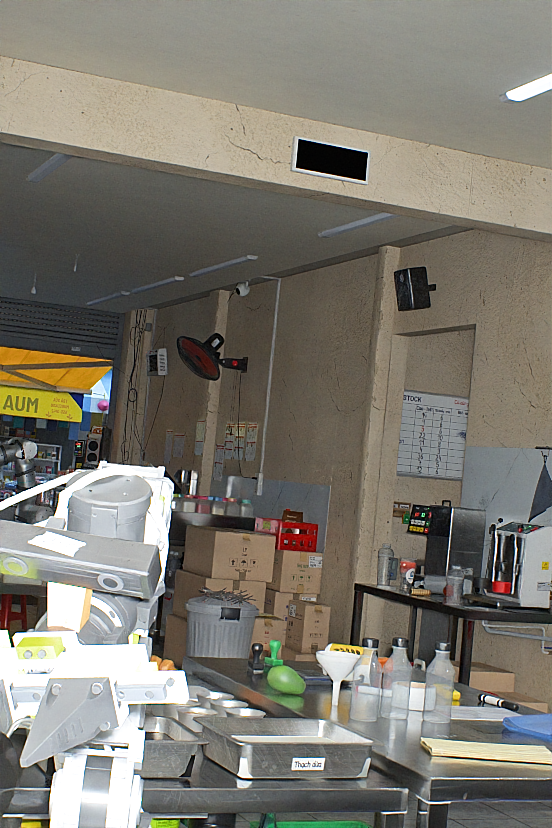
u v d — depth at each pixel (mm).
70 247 9564
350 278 9426
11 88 5368
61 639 927
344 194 5923
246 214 7730
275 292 10682
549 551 6680
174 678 896
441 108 5511
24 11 4798
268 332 10730
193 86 5536
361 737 2422
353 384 9204
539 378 7137
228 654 8211
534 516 6888
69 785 1241
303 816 5428
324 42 4823
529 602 6635
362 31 4668
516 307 7416
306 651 8810
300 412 9982
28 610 11641
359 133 5952
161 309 13408
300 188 5859
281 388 10364
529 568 6635
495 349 7571
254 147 5762
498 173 6221
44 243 9496
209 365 10787
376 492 8699
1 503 1205
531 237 6456
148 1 4572
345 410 9277
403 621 9580
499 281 7607
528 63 4840
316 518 9519
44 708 879
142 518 993
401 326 8645
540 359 7147
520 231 6337
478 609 6487
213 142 5692
